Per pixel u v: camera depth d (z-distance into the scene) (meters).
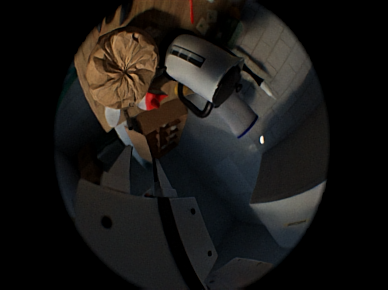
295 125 0.185
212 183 1.056
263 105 0.299
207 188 1.255
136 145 0.524
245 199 0.682
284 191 0.123
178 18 0.095
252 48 0.191
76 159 0.416
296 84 0.112
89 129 0.544
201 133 0.783
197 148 0.948
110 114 0.162
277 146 0.292
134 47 0.065
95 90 0.058
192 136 0.915
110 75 0.068
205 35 0.184
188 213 0.066
